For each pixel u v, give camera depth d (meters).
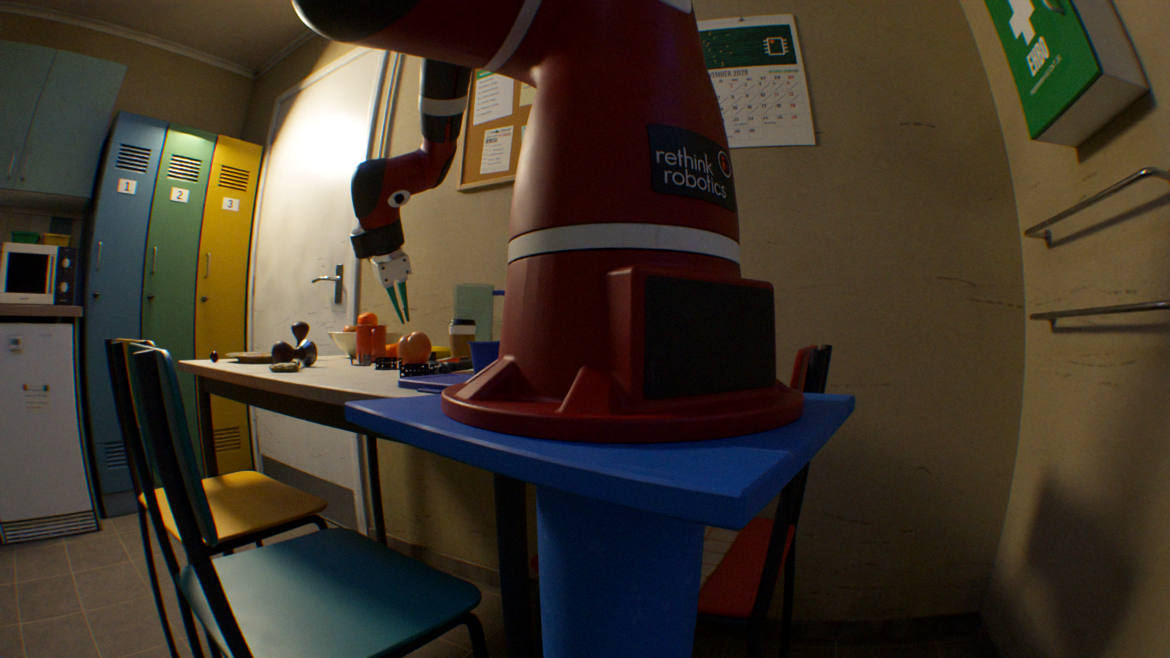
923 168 0.953
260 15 1.605
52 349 0.866
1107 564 0.368
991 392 0.890
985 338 0.899
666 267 0.221
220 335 1.821
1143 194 0.331
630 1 0.239
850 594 1.011
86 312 1.106
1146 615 0.209
